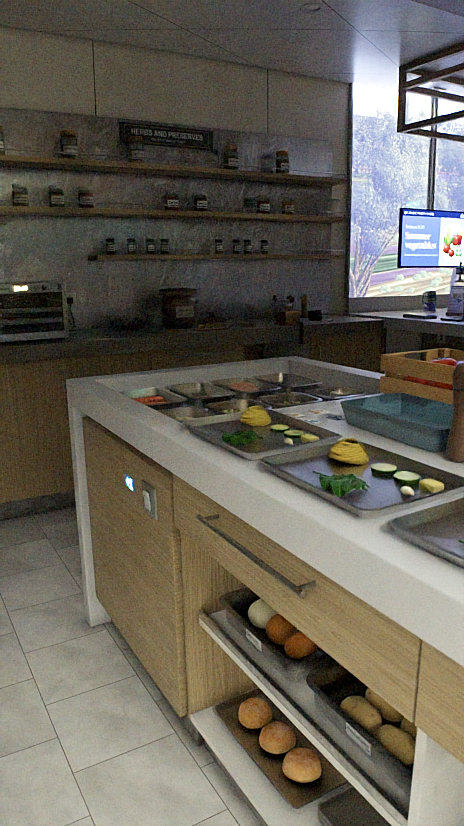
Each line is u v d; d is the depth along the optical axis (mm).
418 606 725
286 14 3077
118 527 1842
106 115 3515
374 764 1058
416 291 4999
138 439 1499
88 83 3427
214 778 1538
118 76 3502
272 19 3141
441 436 1173
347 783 1351
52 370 3084
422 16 3089
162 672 1668
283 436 1316
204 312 4082
